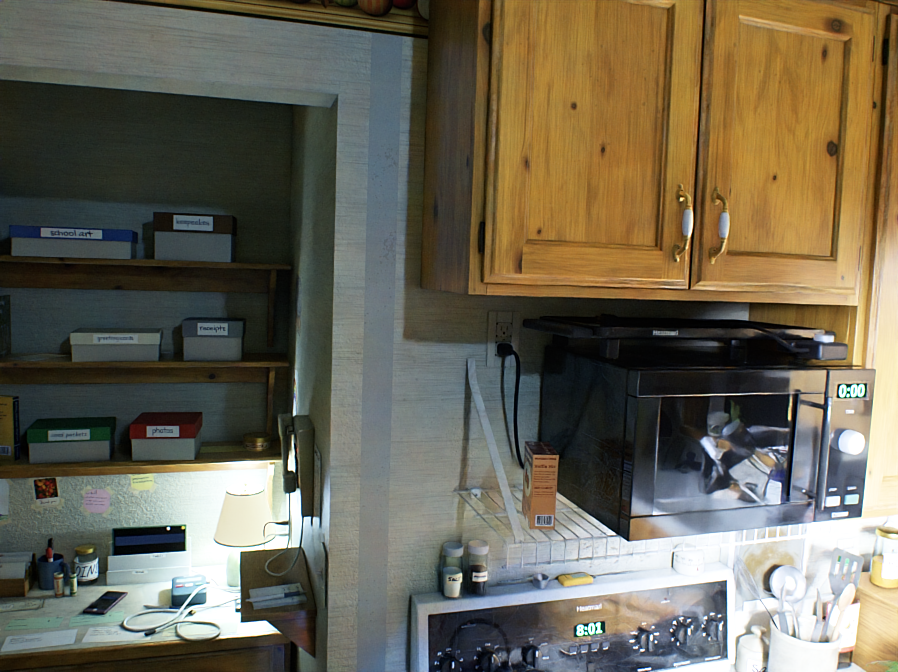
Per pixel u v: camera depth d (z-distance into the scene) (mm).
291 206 2472
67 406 2369
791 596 1625
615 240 1160
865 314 1346
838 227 1284
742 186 1222
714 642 1596
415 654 1413
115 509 2445
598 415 1252
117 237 2140
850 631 1651
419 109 1368
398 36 1343
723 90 1184
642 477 1149
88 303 2358
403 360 1407
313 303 1712
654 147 1165
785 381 1215
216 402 2511
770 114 1226
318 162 1638
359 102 1334
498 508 1499
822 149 1266
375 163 1354
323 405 1497
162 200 2395
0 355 2160
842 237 1287
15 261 2077
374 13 1325
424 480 1444
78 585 2338
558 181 1121
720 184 1199
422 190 1385
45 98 2260
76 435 2181
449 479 1460
